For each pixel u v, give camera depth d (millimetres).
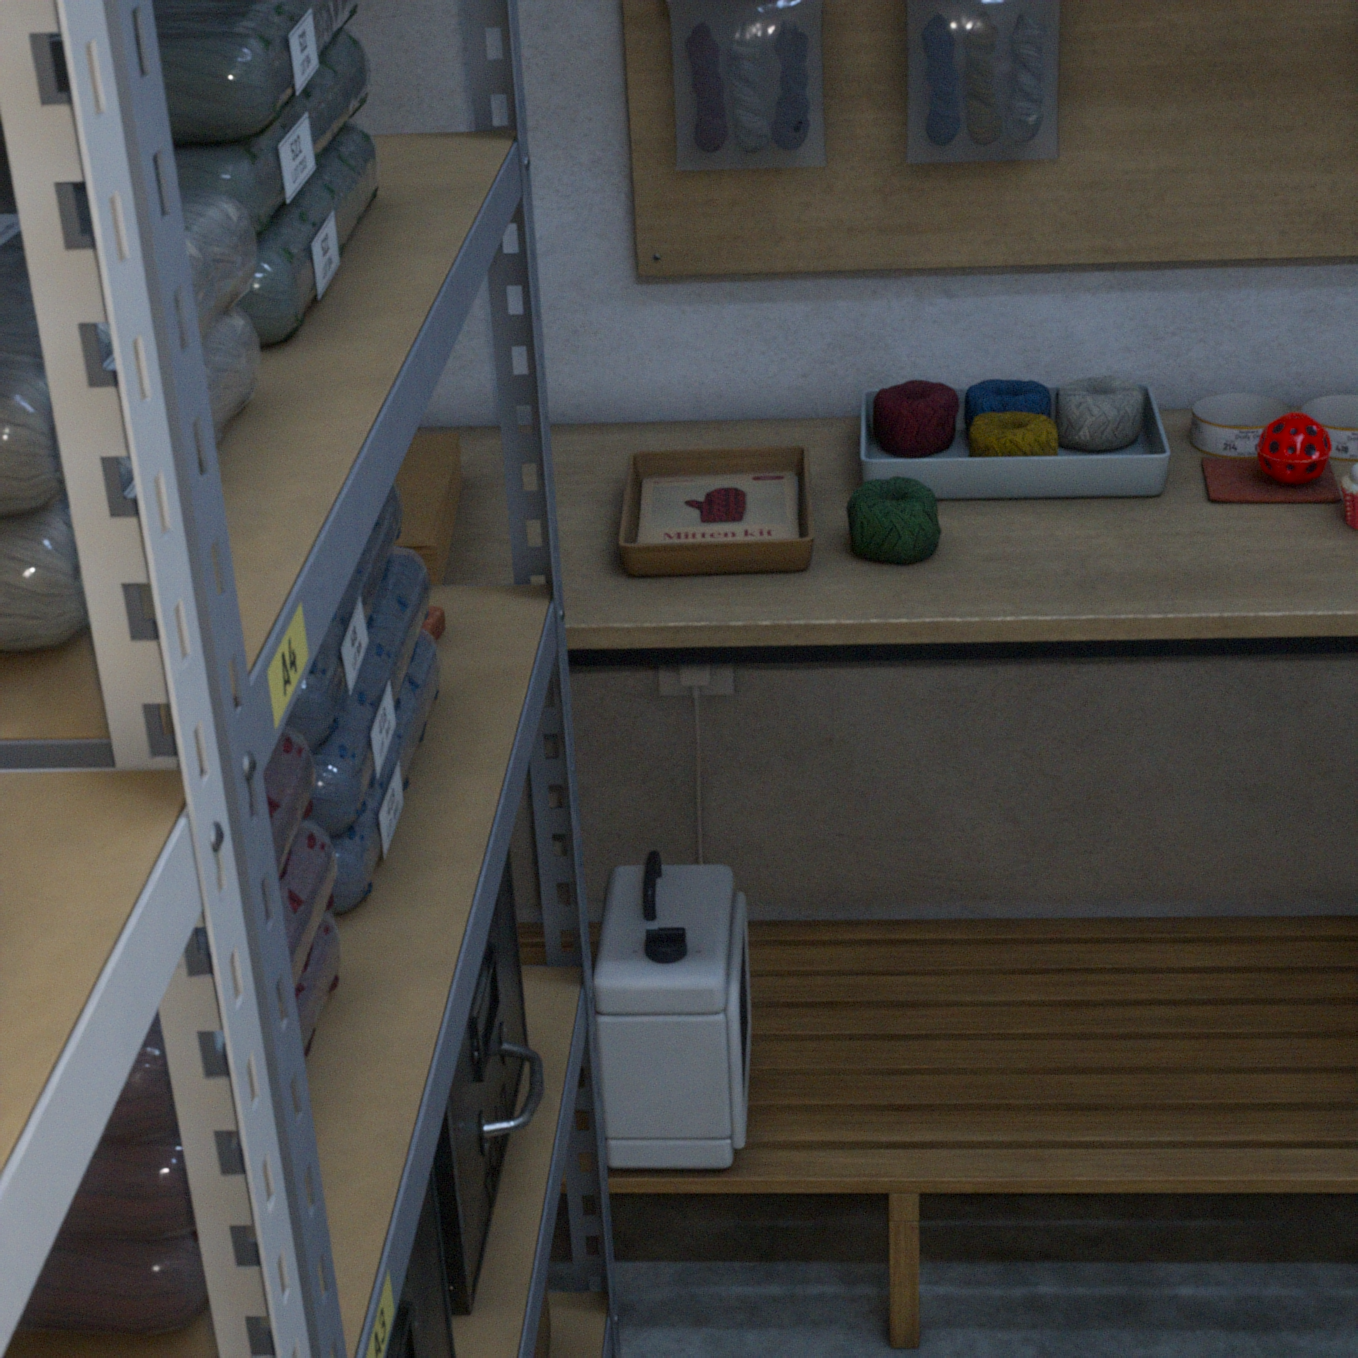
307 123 1404
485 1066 1788
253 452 1204
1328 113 2285
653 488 2285
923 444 2329
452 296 1471
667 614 2049
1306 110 2285
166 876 844
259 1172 957
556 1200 1898
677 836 2712
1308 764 2624
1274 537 2136
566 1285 2531
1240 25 2253
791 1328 2455
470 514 2274
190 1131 985
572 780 2028
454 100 2346
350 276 1475
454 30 2315
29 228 814
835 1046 2526
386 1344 1217
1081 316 2409
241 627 943
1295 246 2345
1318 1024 2521
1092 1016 2553
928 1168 2336
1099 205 2338
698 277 2413
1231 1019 2536
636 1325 2470
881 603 2049
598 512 2264
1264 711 2597
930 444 2331
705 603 2066
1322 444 2192
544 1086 1850
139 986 810
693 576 2119
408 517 2134
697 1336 2451
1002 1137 2374
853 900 2737
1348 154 2302
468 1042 1742
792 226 2365
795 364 2449
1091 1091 2435
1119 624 2008
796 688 2618
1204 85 2280
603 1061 2280
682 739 2655
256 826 961
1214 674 2581
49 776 901
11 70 789
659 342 2447
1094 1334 2426
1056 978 2621
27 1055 737
